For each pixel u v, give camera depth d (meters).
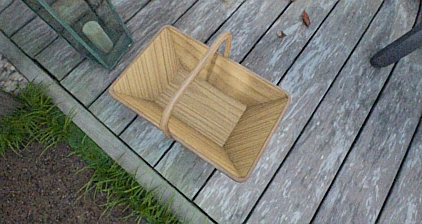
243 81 0.550
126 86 0.529
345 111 0.626
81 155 0.565
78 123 0.601
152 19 0.727
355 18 0.743
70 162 0.566
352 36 0.717
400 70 0.677
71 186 0.546
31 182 0.547
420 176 0.567
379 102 0.638
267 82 0.514
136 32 0.708
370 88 0.653
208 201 0.539
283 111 0.490
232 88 0.584
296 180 0.559
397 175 0.573
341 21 0.738
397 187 0.557
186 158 0.574
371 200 0.546
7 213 0.521
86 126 0.598
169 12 0.739
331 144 0.593
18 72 0.653
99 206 0.531
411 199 0.547
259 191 0.549
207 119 0.583
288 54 0.688
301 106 0.629
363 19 0.743
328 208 0.538
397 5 0.769
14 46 0.683
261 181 0.557
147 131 0.597
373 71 0.673
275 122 0.482
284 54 0.688
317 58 0.686
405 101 0.641
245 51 0.690
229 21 0.729
